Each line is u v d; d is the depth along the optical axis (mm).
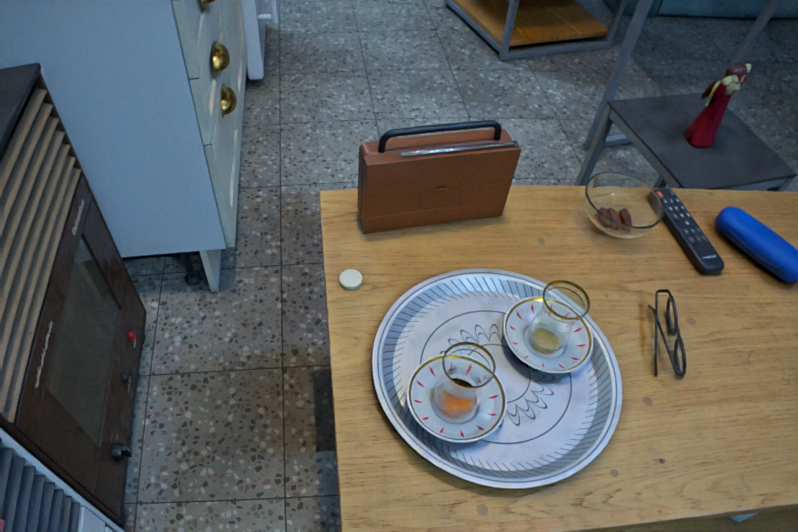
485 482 589
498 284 730
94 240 960
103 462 960
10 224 683
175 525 1085
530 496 598
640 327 702
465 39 1942
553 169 1558
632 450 619
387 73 1824
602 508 587
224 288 1370
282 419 1191
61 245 826
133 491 1122
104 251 1008
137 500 1113
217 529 1079
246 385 1234
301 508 1095
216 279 1351
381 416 653
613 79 1386
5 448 587
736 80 850
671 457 612
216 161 1025
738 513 585
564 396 653
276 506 1099
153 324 1325
